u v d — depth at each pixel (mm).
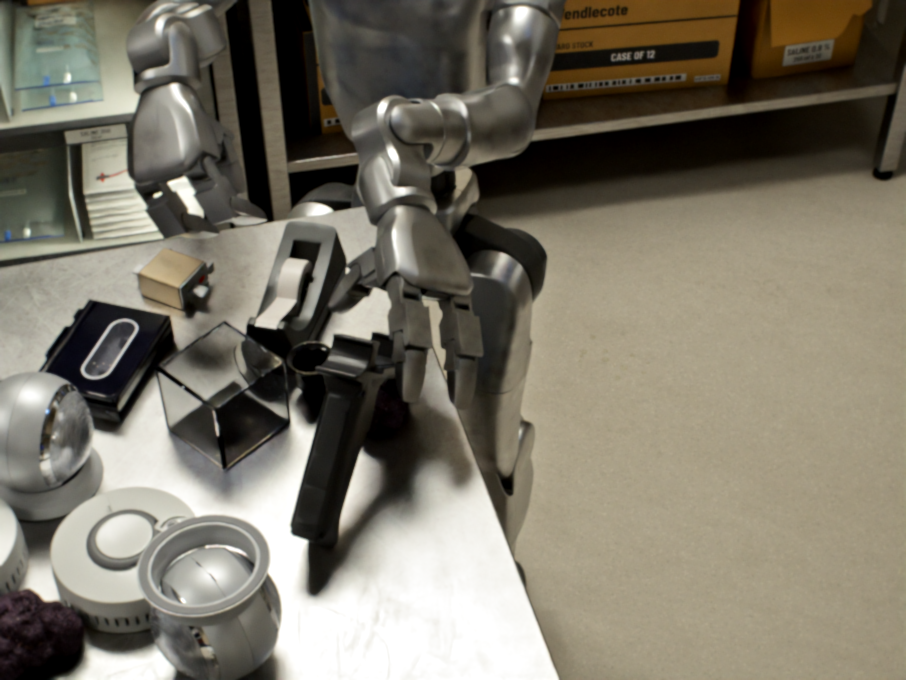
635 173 2996
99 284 1443
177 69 1304
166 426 1304
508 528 2007
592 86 2787
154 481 1257
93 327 1352
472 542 1208
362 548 1204
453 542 1208
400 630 1145
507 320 1712
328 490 1157
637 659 2146
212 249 1481
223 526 1088
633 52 2747
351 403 1168
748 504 2359
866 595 2229
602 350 2619
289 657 1128
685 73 2797
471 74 1534
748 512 2347
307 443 1289
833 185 2965
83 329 1350
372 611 1159
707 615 2203
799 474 2405
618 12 2683
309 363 1326
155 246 1485
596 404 2522
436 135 1302
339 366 1161
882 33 3379
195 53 1326
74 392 1215
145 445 1287
